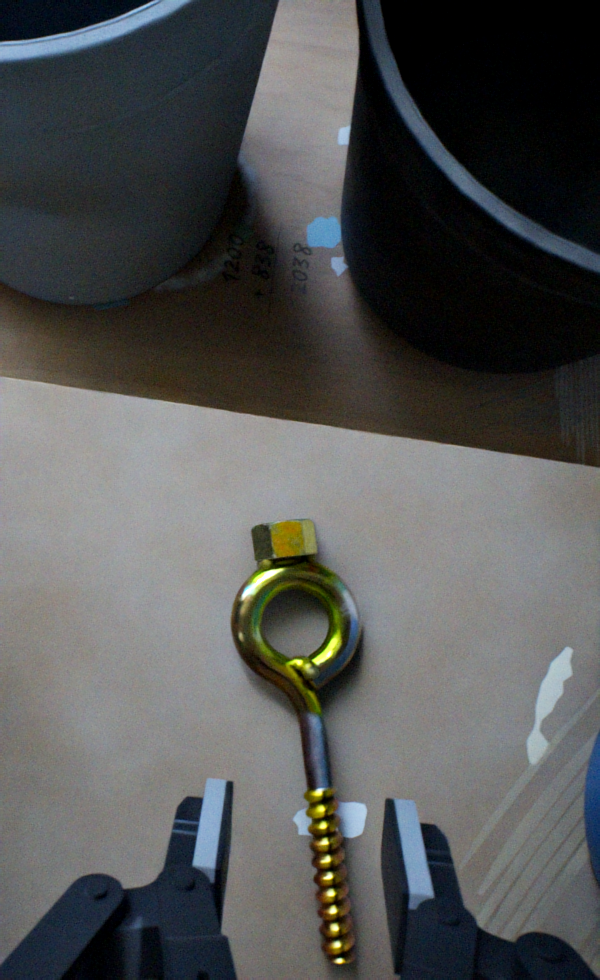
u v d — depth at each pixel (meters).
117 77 0.325
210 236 0.596
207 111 0.393
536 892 0.294
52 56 0.295
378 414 0.571
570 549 0.309
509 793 0.299
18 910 0.304
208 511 0.319
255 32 0.371
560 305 0.398
